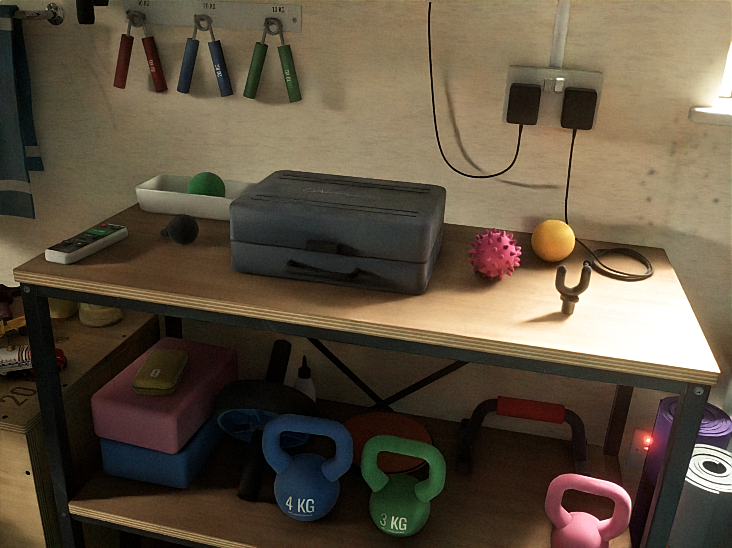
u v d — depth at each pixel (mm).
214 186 1156
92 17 1193
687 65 1054
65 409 1124
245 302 868
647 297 935
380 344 848
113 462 1121
